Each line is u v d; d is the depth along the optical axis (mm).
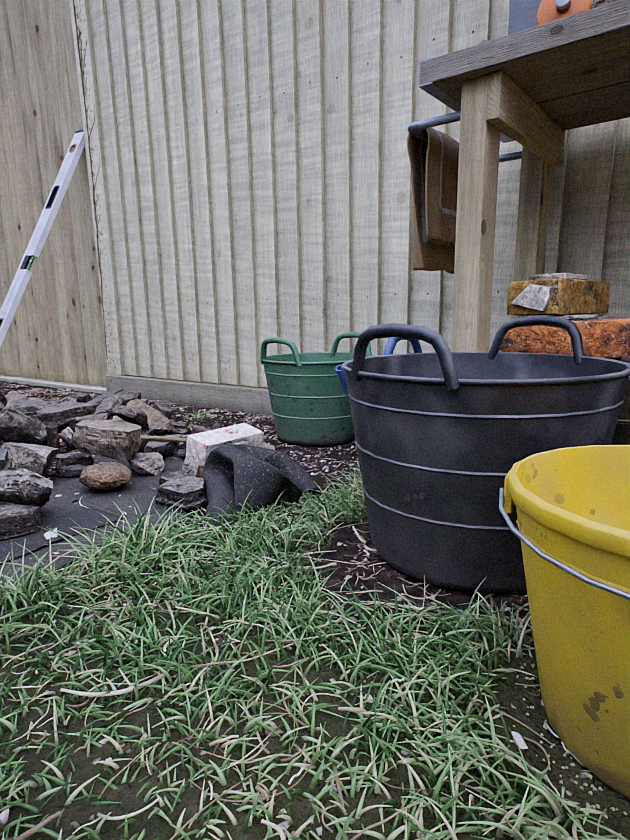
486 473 668
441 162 1158
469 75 957
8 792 452
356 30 1588
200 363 2185
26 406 1852
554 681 475
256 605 706
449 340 1574
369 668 593
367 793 444
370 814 425
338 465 1327
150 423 1638
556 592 438
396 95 1545
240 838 409
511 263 1435
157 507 1065
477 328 1039
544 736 502
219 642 640
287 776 460
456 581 729
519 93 1016
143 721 522
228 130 1916
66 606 706
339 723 518
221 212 1986
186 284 2154
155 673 589
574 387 640
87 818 429
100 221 2379
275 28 1739
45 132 2571
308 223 1782
